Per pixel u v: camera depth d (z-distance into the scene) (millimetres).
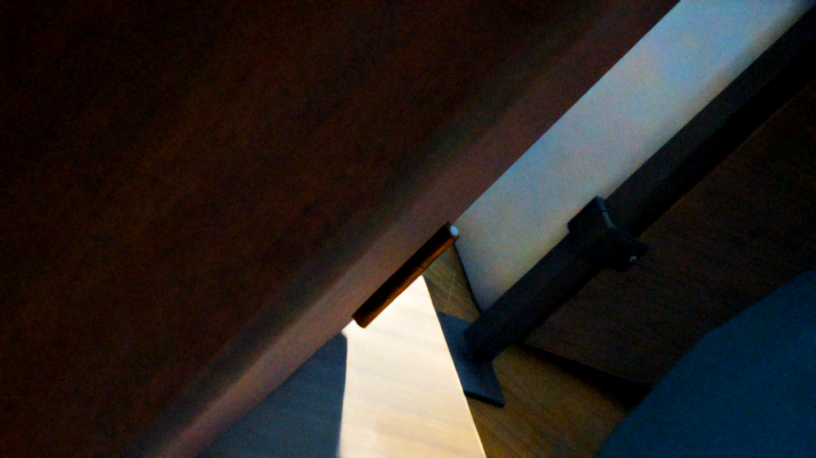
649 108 1883
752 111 1731
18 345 240
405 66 208
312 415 353
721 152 1776
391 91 209
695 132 1755
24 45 225
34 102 227
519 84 205
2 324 240
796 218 1862
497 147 253
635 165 1886
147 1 217
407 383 381
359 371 372
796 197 1837
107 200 228
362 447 358
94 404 238
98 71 222
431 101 208
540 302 1870
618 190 1810
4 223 235
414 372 385
